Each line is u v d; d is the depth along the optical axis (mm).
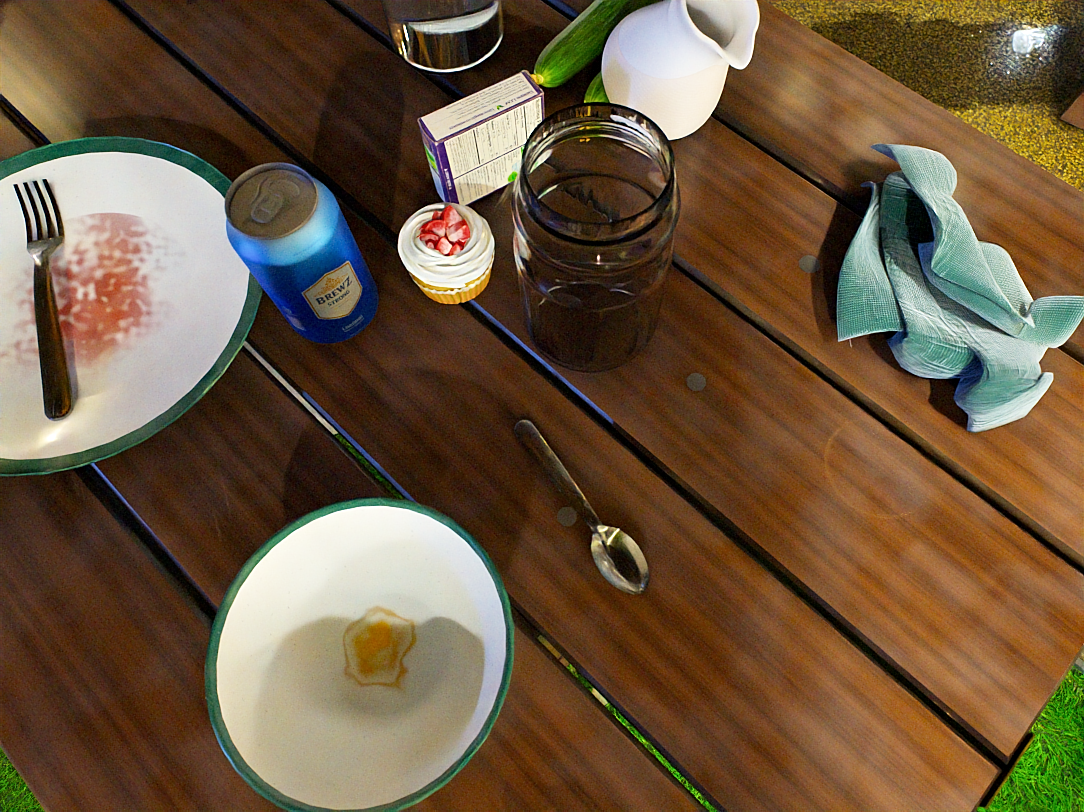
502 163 534
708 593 444
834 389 493
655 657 431
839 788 405
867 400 492
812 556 452
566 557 454
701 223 545
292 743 384
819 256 533
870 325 480
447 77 602
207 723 422
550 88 596
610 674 428
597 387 496
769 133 575
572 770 410
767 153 578
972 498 464
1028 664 427
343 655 426
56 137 583
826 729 416
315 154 574
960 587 444
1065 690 1137
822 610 448
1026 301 509
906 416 486
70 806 408
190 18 630
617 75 537
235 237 410
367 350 509
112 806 407
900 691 422
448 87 602
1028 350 473
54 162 548
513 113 499
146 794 409
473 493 470
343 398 496
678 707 421
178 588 452
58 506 471
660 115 540
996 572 447
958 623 436
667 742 414
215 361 484
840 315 487
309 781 366
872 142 570
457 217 491
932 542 454
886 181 517
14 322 514
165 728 421
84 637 441
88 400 490
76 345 506
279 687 401
